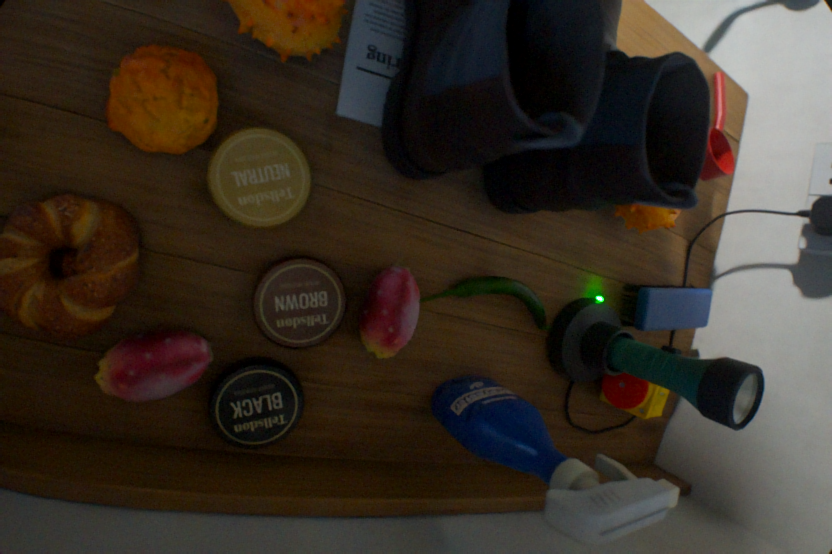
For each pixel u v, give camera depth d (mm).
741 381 327
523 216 464
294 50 300
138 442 339
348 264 393
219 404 340
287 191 338
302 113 357
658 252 563
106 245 284
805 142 526
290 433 394
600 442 572
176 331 317
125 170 310
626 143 269
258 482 338
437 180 417
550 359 504
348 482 377
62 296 279
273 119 349
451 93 261
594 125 295
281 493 333
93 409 323
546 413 521
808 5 520
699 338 623
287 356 383
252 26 282
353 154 380
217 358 359
